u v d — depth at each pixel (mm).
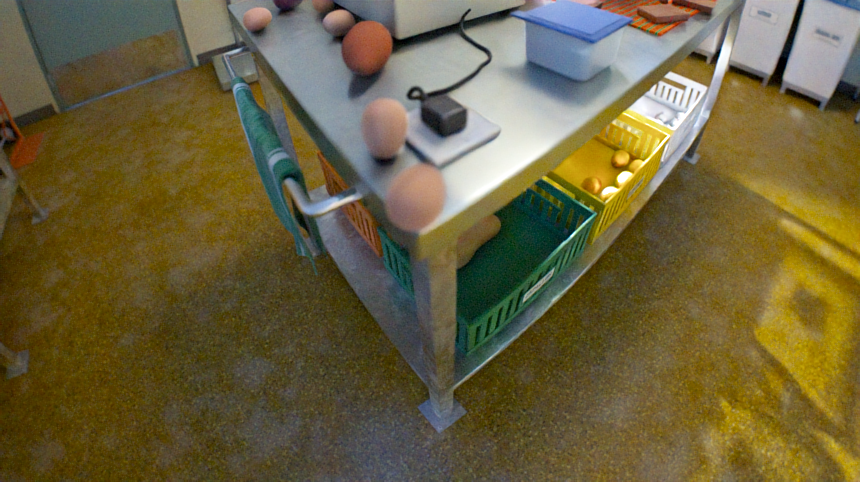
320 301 1027
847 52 1532
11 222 1079
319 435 662
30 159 1475
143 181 1450
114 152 1618
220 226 1270
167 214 1293
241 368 800
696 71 2283
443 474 587
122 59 2159
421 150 350
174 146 1696
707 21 673
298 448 624
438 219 285
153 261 1082
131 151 1637
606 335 886
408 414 727
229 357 823
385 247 835
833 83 1645
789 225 1096
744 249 1055
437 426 696
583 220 869
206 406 679
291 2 746
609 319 931
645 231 1211
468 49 567
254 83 2288
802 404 536
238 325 921
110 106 2027
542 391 765
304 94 459
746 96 1968
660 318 902
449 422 705
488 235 929
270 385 768
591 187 1059
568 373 801
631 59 525
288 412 707
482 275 867
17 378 555
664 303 944
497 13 709
